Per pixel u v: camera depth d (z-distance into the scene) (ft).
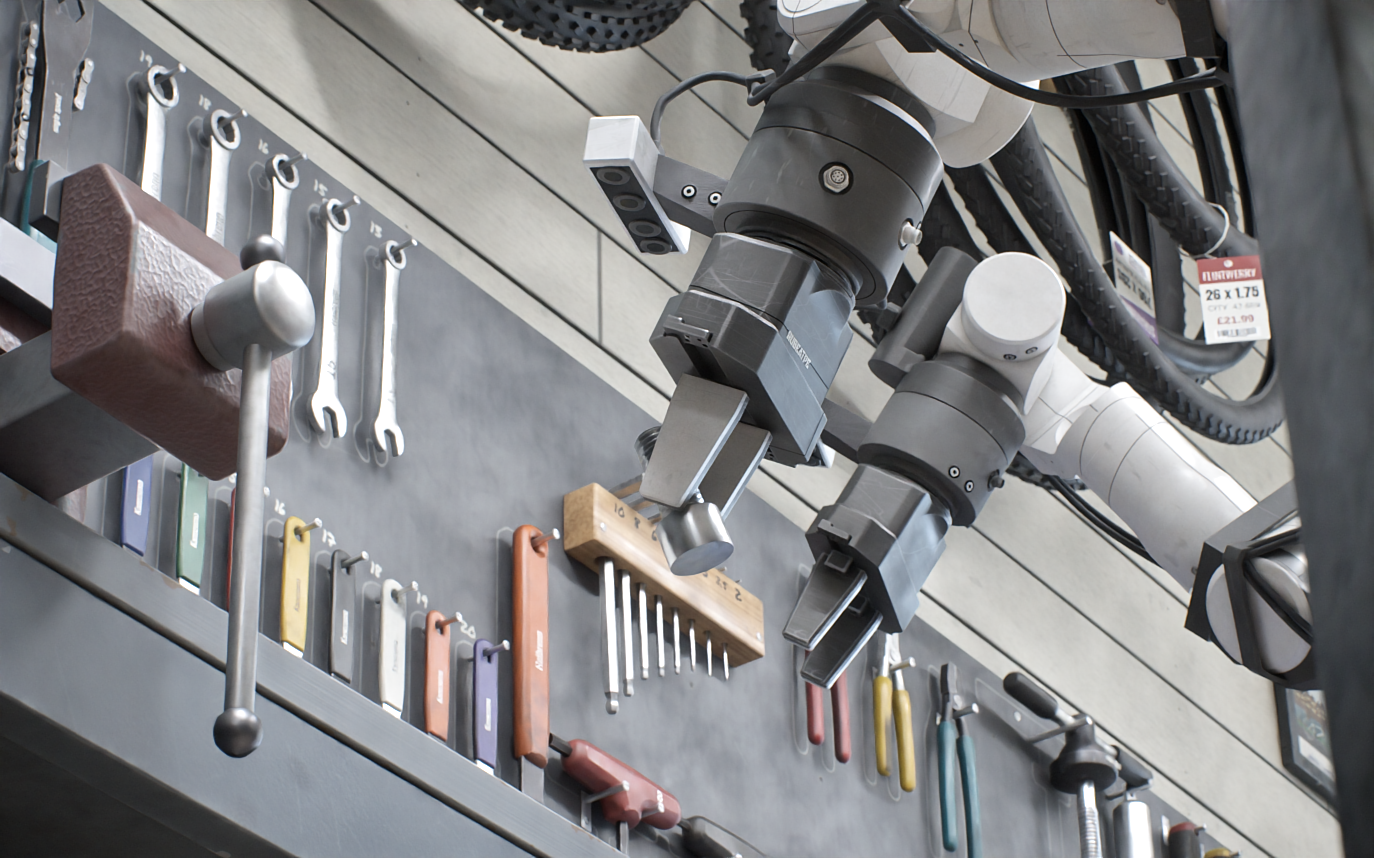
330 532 7.986
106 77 7.879
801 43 5.433
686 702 9.003
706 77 5.667
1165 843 11.093
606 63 9.986
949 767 9.919
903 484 7.367
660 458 5.217
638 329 9.605
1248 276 10.242
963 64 5.185
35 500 4.146
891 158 5.312
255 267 4.105
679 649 9.066
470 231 9.066
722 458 5.337
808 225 5.272
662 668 8.839
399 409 8.393
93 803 4.623
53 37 7.644
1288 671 7.199
